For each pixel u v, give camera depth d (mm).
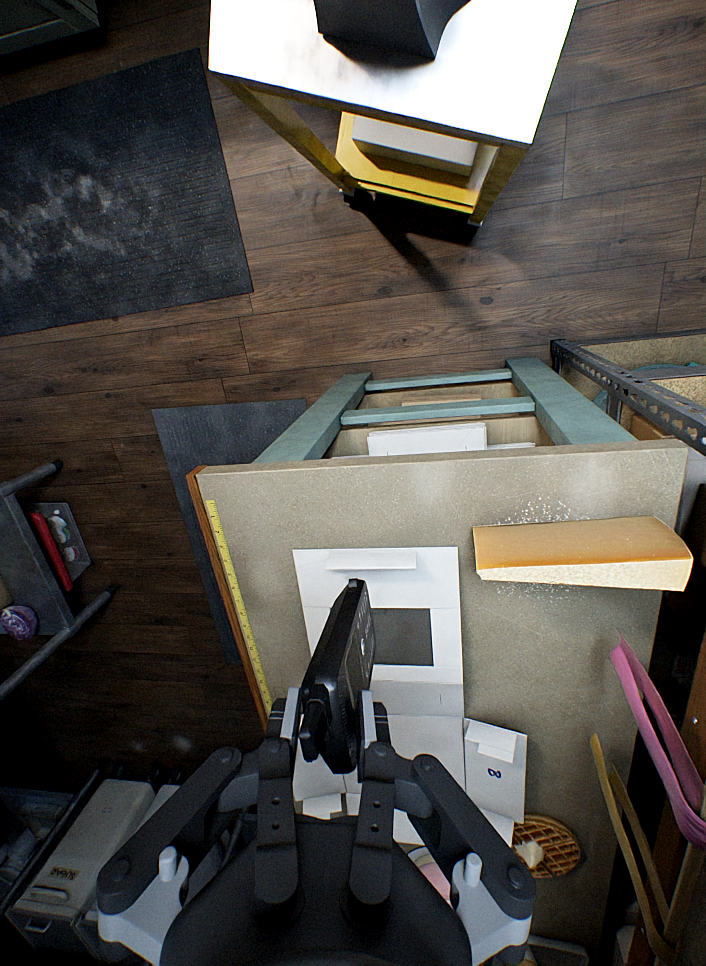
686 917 588
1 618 1690
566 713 701
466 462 555
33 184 1345
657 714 486
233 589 705
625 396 770
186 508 1757
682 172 1093
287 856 132
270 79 494
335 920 124
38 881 2060
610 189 1129
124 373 1562
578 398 851
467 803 163
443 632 654
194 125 1214
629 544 497
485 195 787
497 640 662
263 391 1507
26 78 1237
